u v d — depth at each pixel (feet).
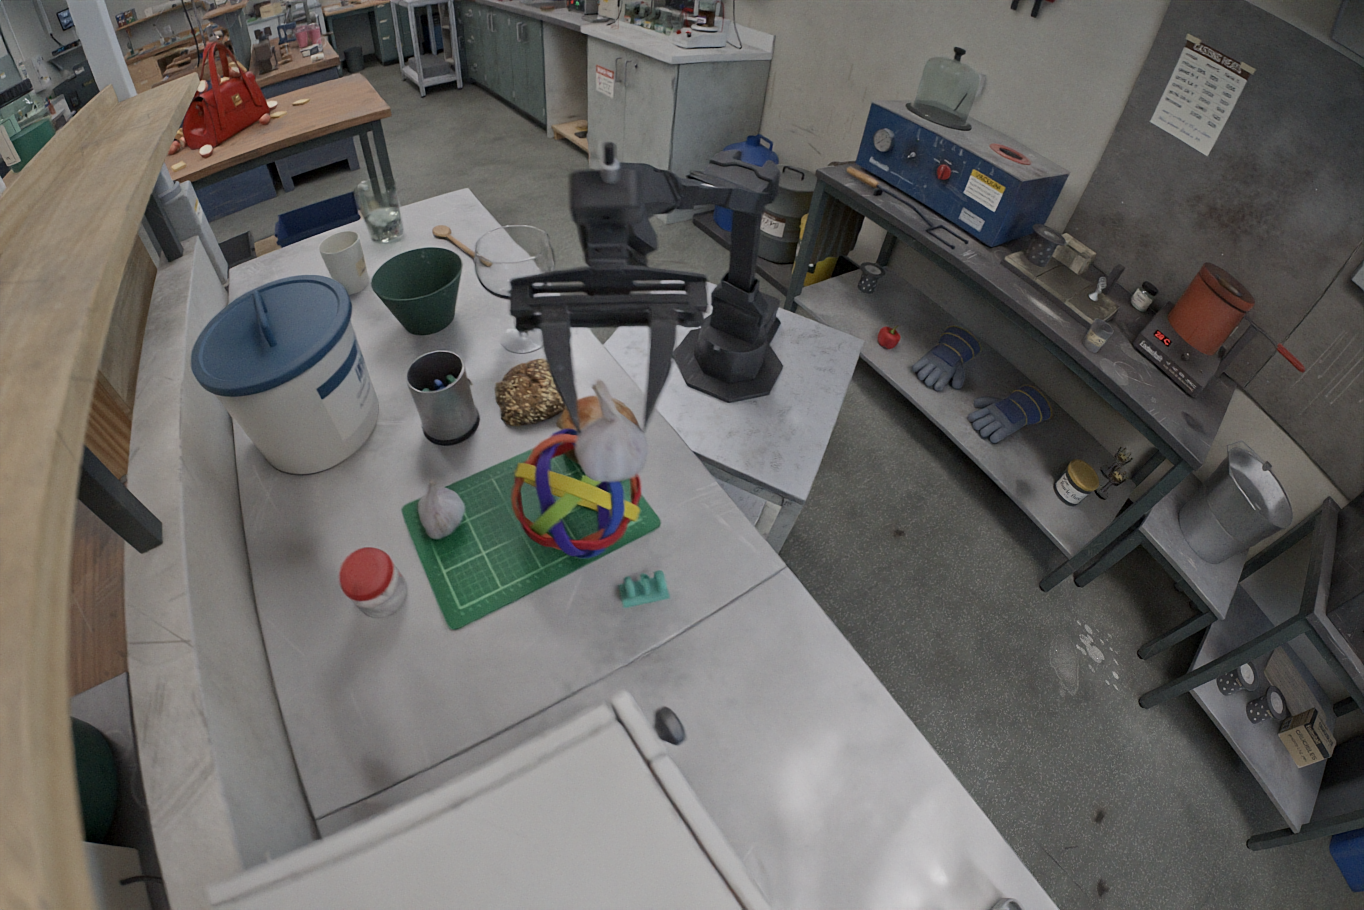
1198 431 3.436
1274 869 2.854
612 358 2.696
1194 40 2.972
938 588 5.169
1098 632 4.814
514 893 0.675
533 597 1.909
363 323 2.812
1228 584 3.796
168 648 1.250
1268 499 3.620
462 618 1.829
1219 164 3.335
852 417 6.596
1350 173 2.251
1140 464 5.319
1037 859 3.455
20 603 0.402
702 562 2.030
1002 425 5.563
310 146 5.517
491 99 13.872
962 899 1.275
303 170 10.074
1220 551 3.774
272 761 1.381
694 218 9.196
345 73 17.030
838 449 6.261
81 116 1.481
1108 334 3.746
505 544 2.023
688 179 1.963
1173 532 4.184
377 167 10.824
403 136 12.047
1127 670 4.517
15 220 0.994
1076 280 4.515
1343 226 2.483
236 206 9.654
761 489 2.995
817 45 6.890
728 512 2.172
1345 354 2.812
